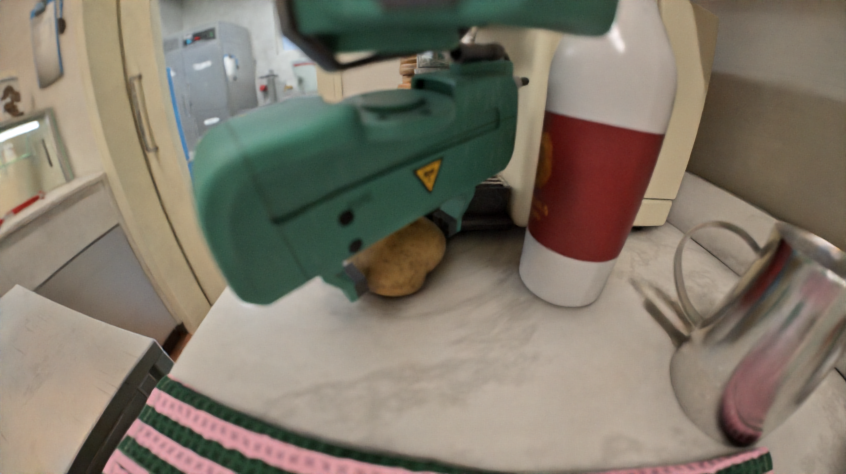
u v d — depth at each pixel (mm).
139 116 659
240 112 2802
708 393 97
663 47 100
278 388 128
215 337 151
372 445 108
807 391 54
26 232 309
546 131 159
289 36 73
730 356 90
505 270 232
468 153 158
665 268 234
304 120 81
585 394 131
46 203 378
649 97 109
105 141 567
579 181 145
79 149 550
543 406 127
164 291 919
